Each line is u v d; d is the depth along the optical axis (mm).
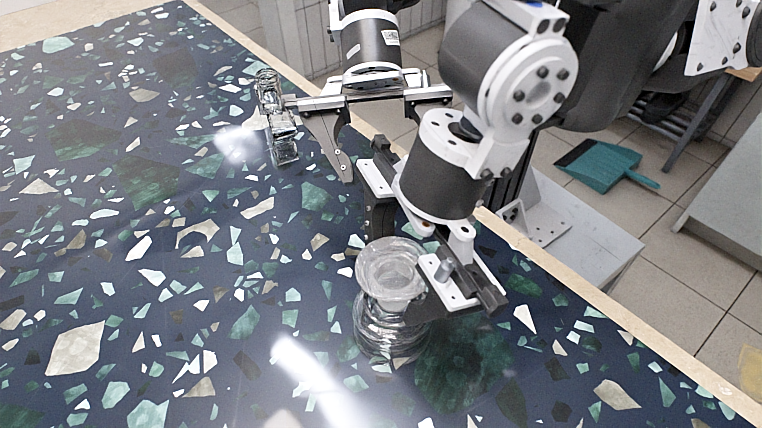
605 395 388
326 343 421
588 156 1723
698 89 1738
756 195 1212
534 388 392
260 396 389
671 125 1623
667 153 1738
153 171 580
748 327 1251
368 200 370
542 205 909
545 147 1766
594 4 228
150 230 514
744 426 370
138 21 859
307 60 2016
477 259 310
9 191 557
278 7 1764
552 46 212
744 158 1189
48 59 767
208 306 448
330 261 484
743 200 1243
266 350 417
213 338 425
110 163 590
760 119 1118
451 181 269
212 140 620
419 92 392
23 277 472
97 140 622
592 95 275
